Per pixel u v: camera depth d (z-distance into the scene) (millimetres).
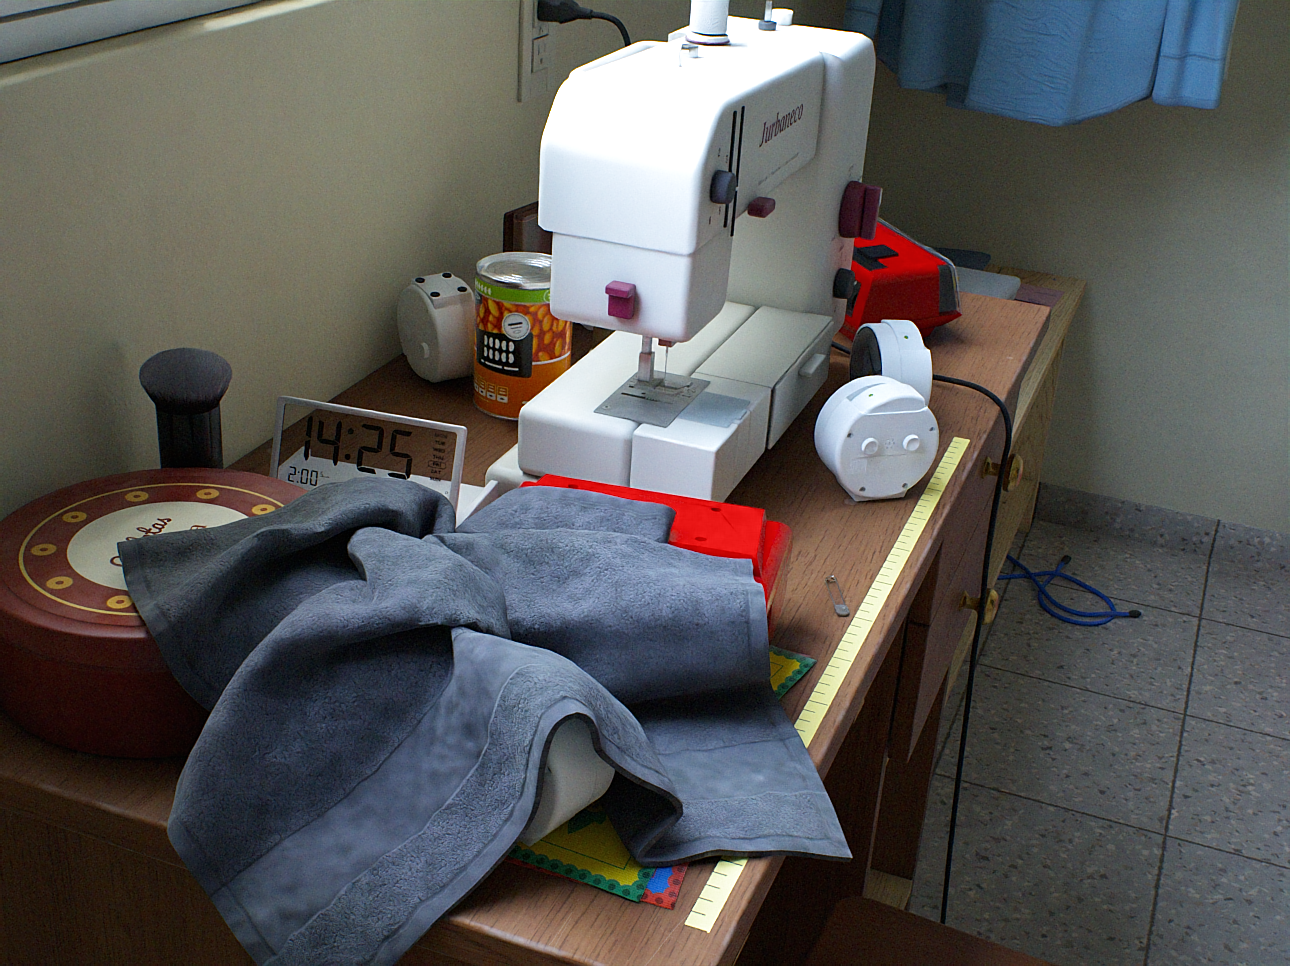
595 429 1018
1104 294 2628
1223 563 2719
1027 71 2103
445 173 1325
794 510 1100
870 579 1019
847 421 1085
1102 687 2344
